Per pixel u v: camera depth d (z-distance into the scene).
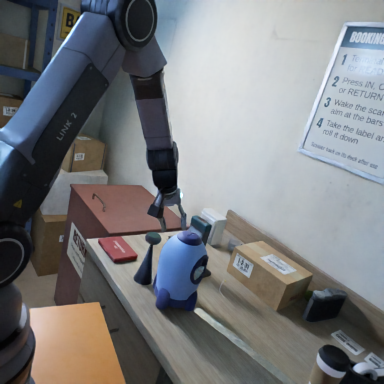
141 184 2.131
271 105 1.326
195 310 0.897
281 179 1.284
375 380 0.770
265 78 1.351
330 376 0.697
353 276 1.062
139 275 0.946
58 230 2.165
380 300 0.998
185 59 1.778
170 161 0.653
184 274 0.825
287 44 1.270
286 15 1.275
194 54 1.718
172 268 0.827
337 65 1.105
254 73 1.398
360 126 1.043
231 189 1.496
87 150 2.202
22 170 0.385
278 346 0.849
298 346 0.869
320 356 0.713
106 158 2.558
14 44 1.781
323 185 1.147
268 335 0.879
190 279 0.835
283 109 1.281
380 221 1.001
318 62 1.167
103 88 0.445
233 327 0.874
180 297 0.857
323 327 0.976
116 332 0.920
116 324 0.921
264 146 1.351
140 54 0.484
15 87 2.207
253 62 1.403
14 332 0.451
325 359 0.702
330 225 1.125
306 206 1.197
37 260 2.216
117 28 0.423
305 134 1.191
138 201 1.794
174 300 0.860
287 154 1.264
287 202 1.261
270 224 1.323
